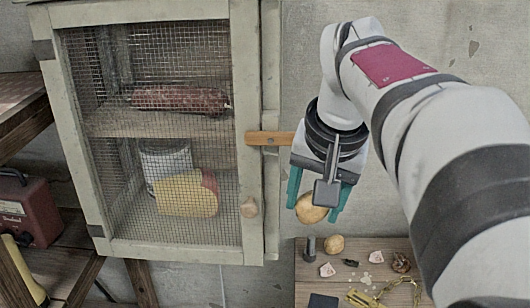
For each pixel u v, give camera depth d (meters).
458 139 0.108
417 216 0.120
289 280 1.030
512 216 0.085
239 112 0.478
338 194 0.316
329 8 0.665
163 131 0.543
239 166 0.519
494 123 0.107
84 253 0.773
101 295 1.131
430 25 0.665
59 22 0.428
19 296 0.475
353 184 0.400
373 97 0.177
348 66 0.236
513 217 0.085
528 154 0.097
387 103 0.154
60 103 0.485
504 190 0.089
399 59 0.198
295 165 0.410
